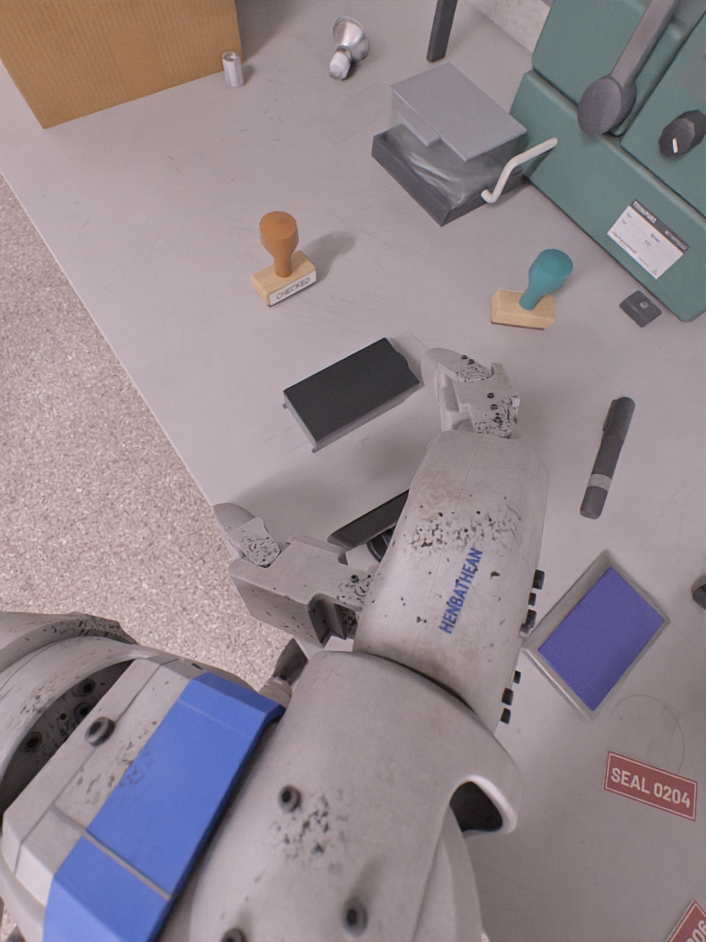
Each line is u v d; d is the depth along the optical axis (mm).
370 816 66
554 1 347
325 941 56
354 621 140
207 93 484
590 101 344
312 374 374
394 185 456
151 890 64
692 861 276
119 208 420
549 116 398
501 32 564
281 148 463
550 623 309
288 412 361
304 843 64
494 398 148
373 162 466
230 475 340
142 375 363
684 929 263
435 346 393
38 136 444
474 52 545
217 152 454
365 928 57
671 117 325
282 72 505
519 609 98
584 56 349
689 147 314
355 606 120
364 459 352
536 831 276
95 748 83
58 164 434
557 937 259
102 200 422
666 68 316
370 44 535
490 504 104
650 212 373
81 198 421
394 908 59
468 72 530
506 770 80
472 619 92
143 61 448
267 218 334
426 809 68
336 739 75
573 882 268
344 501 339
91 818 73
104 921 62
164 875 65
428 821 67
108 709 91
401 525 112
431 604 96
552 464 362
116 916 62
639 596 316
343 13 553
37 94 421
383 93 505
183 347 374
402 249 428
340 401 341
